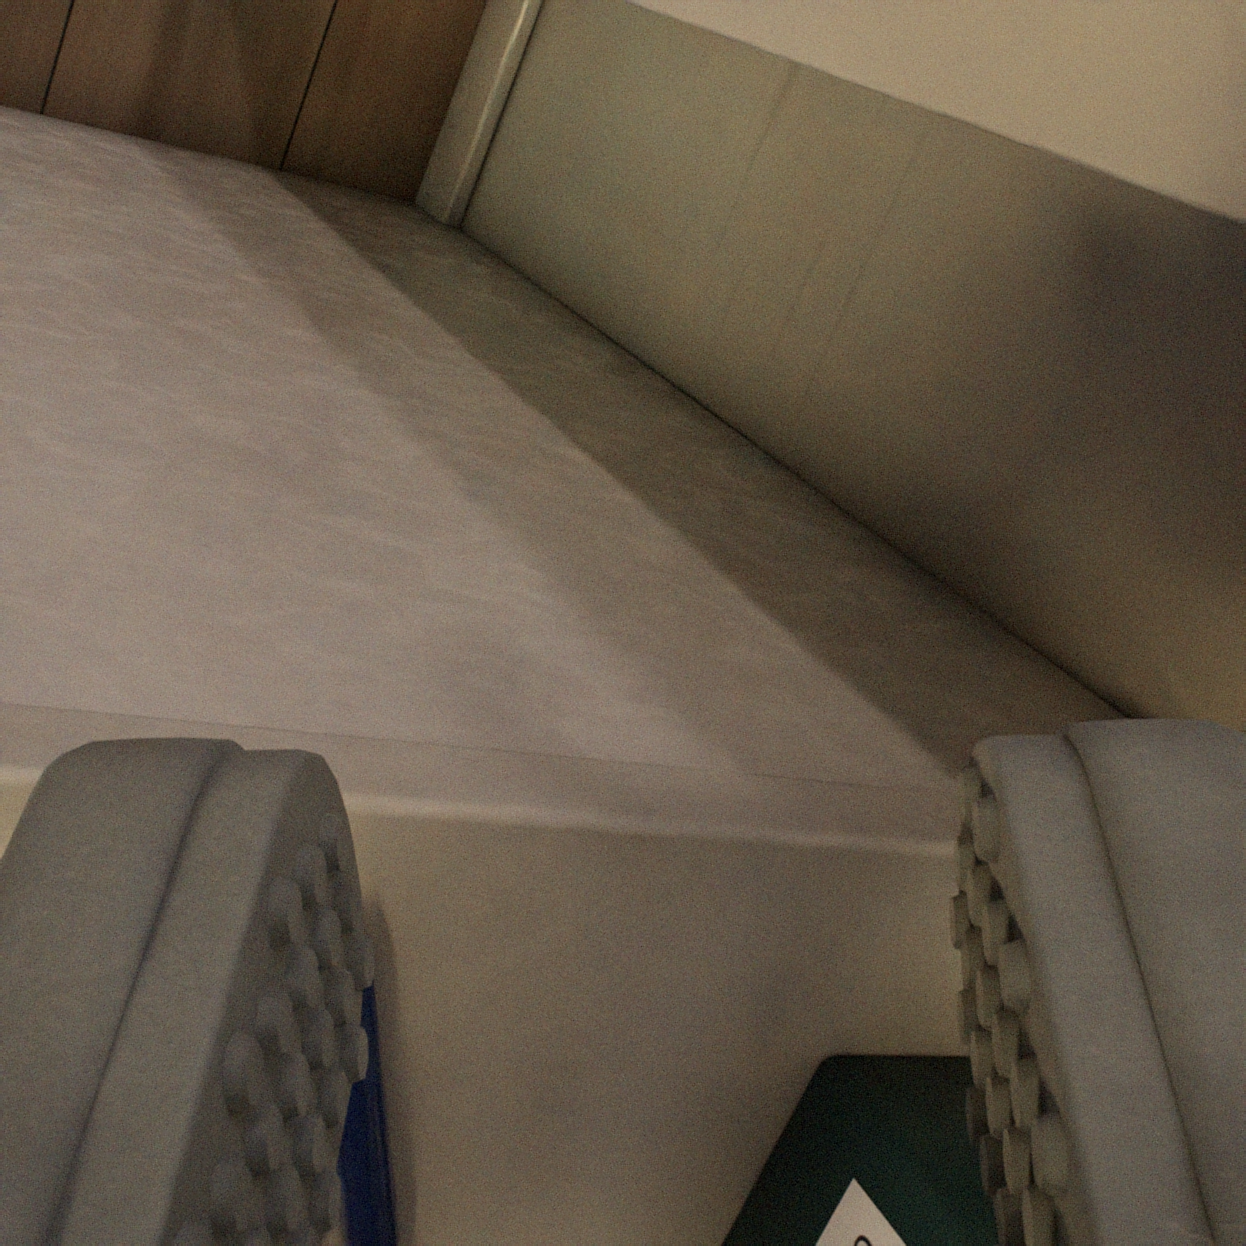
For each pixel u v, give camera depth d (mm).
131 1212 59
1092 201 698
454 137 1192
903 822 472
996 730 583
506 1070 451
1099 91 398
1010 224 735
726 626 601
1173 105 379
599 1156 477
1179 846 70
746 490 774
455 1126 454
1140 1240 56
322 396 717
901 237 794
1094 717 625
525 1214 478
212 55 1143
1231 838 70
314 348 784
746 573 663
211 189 1058
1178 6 383
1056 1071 63
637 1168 485
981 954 79
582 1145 473
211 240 927
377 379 766
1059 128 407
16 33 1098
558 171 1086
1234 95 365
